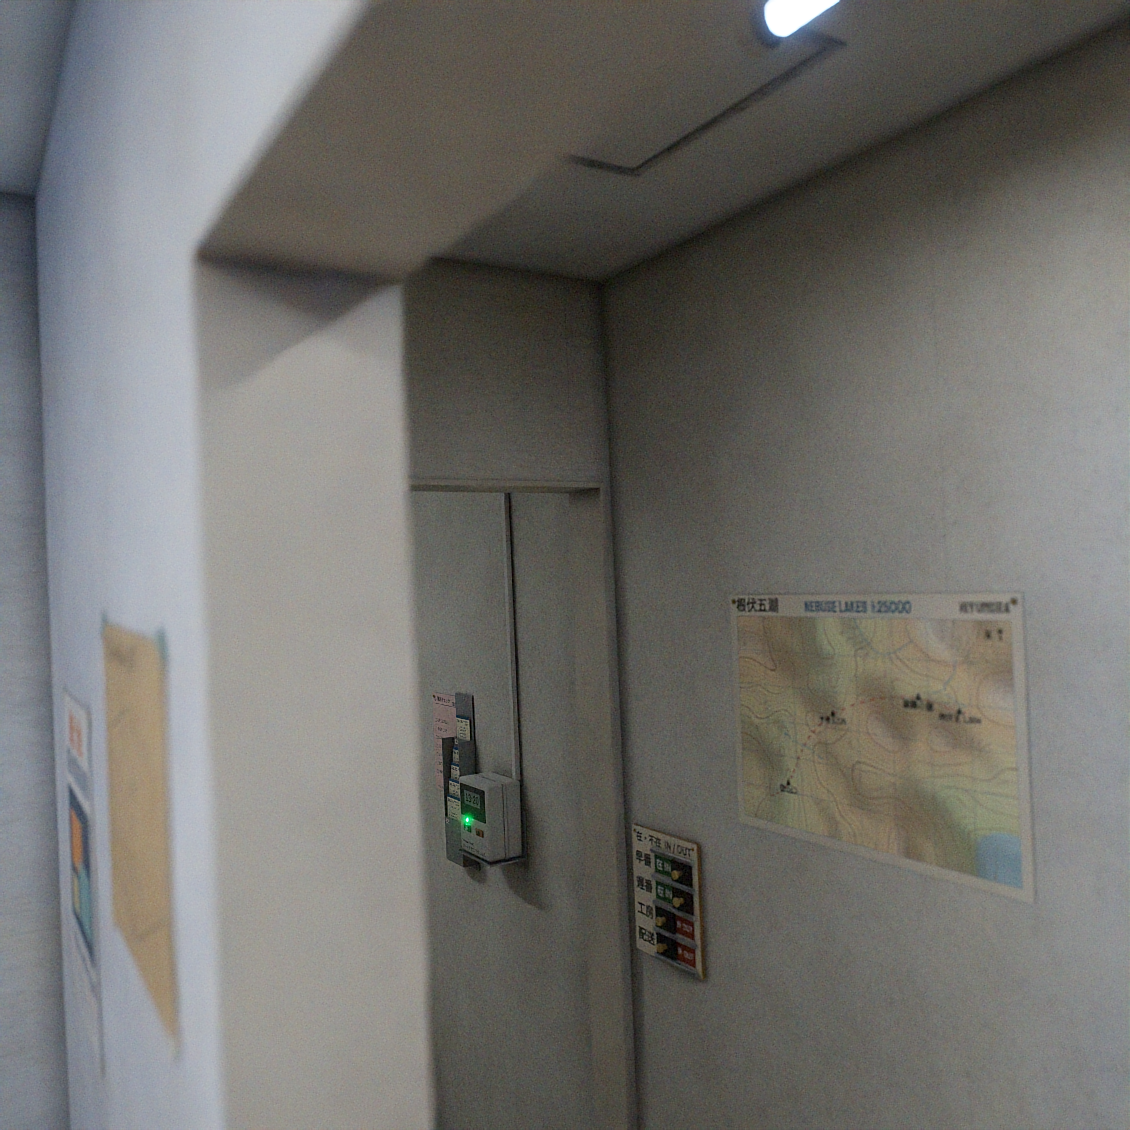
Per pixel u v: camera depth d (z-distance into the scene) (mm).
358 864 613
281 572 593
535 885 2516
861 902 1603
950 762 1449
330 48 360
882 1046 1574
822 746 1663
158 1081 792
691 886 1957
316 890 598
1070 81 1265
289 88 398
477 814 2545
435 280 1966
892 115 1431
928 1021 1497
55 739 1542
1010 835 1369
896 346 1512
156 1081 801
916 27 1198
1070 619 1288
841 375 1607
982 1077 1419
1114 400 1230
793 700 1718
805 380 1674
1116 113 1217
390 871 624
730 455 1841
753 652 1801
